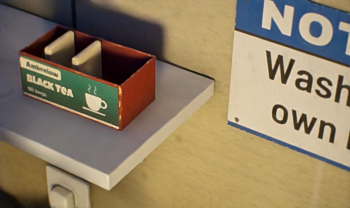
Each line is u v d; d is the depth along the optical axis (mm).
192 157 1053
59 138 854
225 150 1012
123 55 908
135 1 976
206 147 1029
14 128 867
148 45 999
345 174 922
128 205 1180
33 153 859
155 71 897
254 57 910
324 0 826
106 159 826
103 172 809
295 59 879
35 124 874
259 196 1018
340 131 892
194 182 1074
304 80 886
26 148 862
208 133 1015
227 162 1021
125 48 901
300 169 957
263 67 910
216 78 962
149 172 1116
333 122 892
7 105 903
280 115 930
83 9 1033
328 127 899
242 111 960
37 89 903
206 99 954
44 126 871
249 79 930
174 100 920
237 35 909
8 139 873
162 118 889
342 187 934
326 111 890
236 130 985
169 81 953
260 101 937
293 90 902
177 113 899
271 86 917
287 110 920
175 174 1088
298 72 886
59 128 869
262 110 942
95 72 909
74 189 1218
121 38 1020
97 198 1215
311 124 911
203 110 1000
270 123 944
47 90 895
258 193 1016
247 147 988
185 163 1066
